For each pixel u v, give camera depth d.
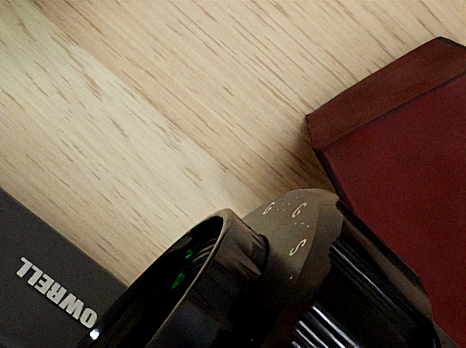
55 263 0.203
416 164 0.158
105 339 0.086
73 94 0.212
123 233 0.227
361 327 0.051
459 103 0.153
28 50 0.208
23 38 0.207
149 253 0.229
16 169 0.222
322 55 0.202
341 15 0.198
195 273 0.078
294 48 0.202
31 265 0.193
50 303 0.186
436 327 0.068
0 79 0.212
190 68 0.206
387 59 0.201
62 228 0.228
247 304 0.057
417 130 0.156
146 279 0.088
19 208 0.212
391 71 0.190
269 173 0.216
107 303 0.206
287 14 0.199
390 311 0.055
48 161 0.220
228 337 0.054
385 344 0.051
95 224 0.227
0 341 0.163
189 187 0.220
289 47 0.202
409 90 0.163
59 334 0.178
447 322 0.172
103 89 0.211
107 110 0.213
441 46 0.183
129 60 0.207
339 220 0.059
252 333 0.050
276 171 0.216
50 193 0.224
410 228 0.164
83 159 0.219
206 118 0.211
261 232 0.074
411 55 0.193
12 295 0.177
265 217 0.079
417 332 0.056
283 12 0.199
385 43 0.199
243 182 0.218
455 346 0.068
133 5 0.201
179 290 0.082
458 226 0.163
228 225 0.064
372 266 0.057
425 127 0.155
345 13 0.197
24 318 0.173
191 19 0.201
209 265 0.057
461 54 0.165
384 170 0.159
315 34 0.200
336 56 0.202
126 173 0.220
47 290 0.189
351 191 0.162
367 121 0.158
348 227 0.059
